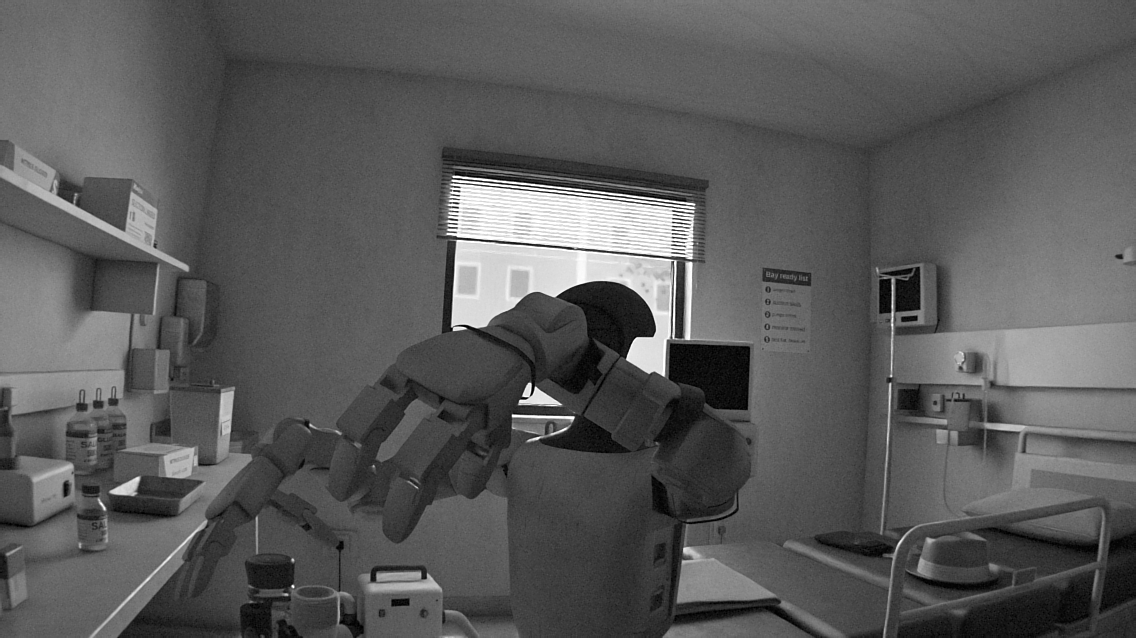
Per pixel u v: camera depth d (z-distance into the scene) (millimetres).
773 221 3695
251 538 1962
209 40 2598
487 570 3172
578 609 750
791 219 3729
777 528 3604
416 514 417
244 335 2934
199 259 2893
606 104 3467
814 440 3694
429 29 2736
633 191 3570
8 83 1100
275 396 2958
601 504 746
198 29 2413
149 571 828
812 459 3685
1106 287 2321
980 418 2977
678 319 3598
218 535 610
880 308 3572
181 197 2539
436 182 3211
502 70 3154
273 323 2974
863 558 1887
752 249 3648
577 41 2823
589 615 743
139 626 1798
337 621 549
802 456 3667
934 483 3233
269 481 679
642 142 3508
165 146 2253
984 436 2794
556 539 763
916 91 2992
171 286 2514
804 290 3722
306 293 3022
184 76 2347
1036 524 1925
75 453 1357
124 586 752
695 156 3587
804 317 3712
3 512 884
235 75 2968
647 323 823
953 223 3224
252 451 715
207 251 2905
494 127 3301
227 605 1924
